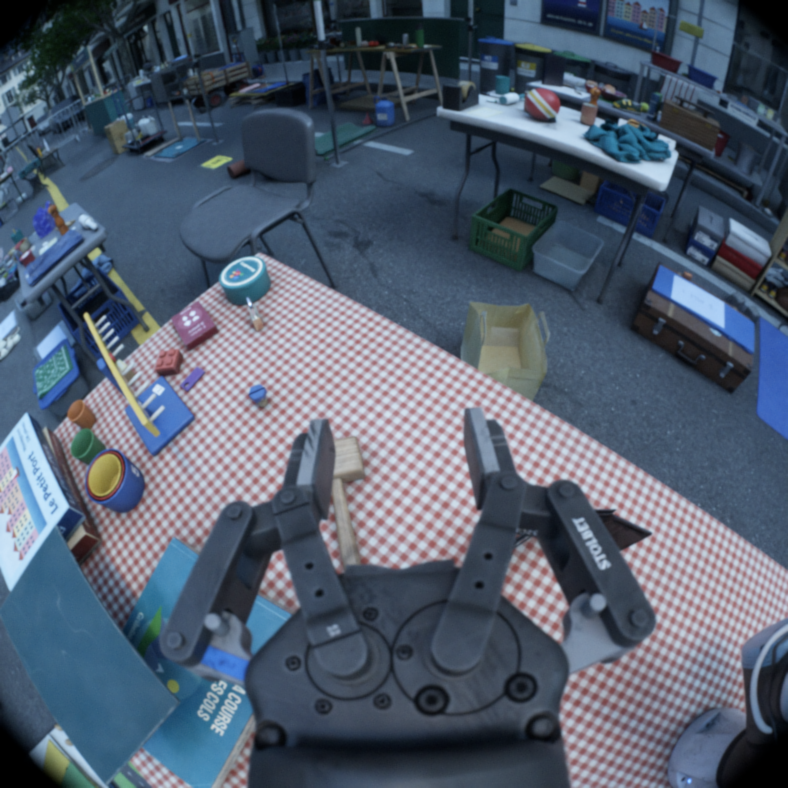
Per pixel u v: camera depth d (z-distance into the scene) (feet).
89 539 1.312
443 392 1.791
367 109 11.343
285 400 1.806
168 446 1.683
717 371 4.417
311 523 0.376
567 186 7.623
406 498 1.517
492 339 4.962
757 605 1.042
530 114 4.242
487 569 0.303
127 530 1.438
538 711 0.211
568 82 6.265
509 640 0.265
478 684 0.238
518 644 0.260
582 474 1.521
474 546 0.323
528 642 0.260
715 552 1.236
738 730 0.592
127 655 0.796
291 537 0.362
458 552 1.382
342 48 9.798
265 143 4.534
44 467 1.308
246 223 4.345
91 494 1.352
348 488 1.552
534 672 0.238
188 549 1.284
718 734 0.649
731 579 1.149
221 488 1.561
